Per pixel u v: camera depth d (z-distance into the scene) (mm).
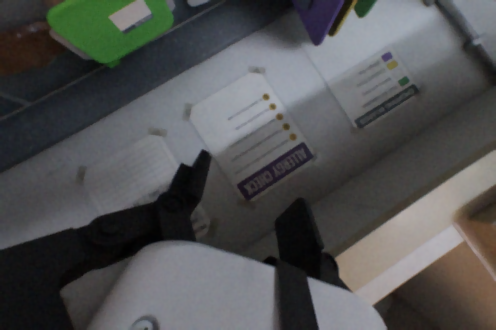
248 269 62
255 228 497
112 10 327
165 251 53
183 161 505
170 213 78
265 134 515
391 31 553
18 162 480
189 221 81
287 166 510
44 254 56
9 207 483
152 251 52
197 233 490
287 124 519
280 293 60
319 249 114
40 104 481
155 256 51
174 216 79
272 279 64
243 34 515
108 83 491
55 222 483
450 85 544
